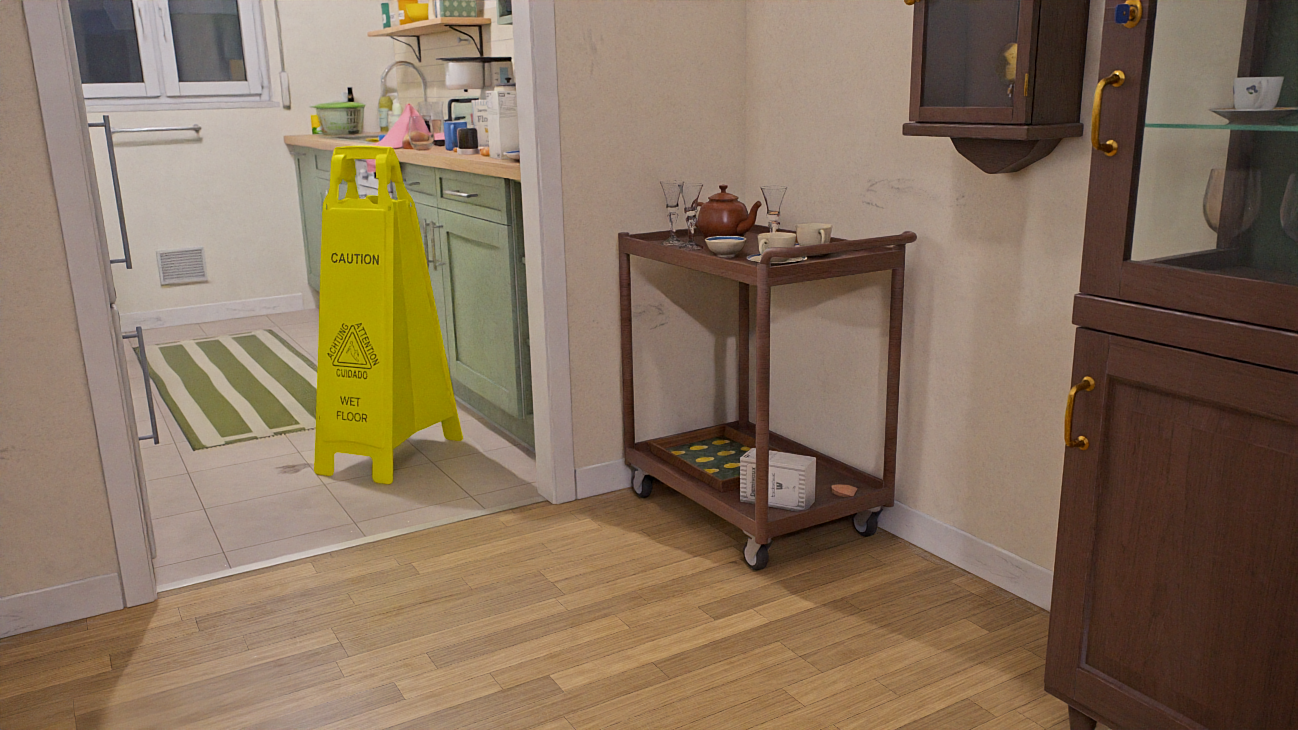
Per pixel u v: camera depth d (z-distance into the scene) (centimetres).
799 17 261.8
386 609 227.5
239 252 524.8
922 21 206.7
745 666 202.0
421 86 513.6
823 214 265.4
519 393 312.6
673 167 279.4
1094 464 157.6
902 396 250.4
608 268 275.9
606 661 204.8
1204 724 149.1
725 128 285.2
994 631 212.7
